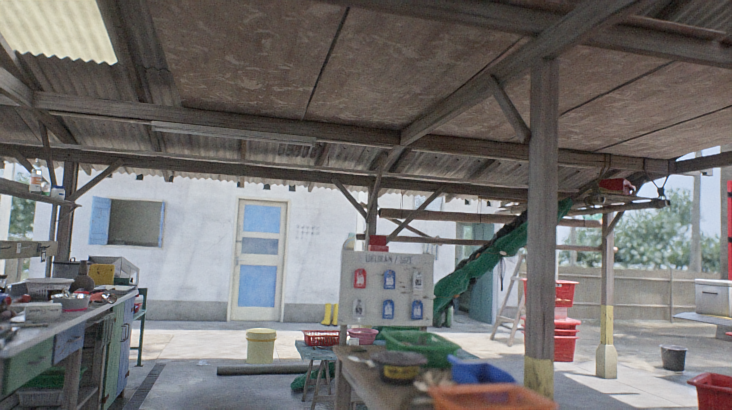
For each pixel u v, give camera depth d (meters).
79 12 2.982
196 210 8.187
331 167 4.748
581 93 3.222
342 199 8.779
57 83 3.680
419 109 3.661
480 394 1.474
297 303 8.453
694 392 5.148
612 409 4.409
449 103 3.211
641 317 11.106
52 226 3.994
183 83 3.323
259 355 5.384
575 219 5.825
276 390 4.465
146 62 3.447
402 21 2.397
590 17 1.904
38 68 3.509
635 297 11.099
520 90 3.212
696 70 2.813
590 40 2.281
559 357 6.592
